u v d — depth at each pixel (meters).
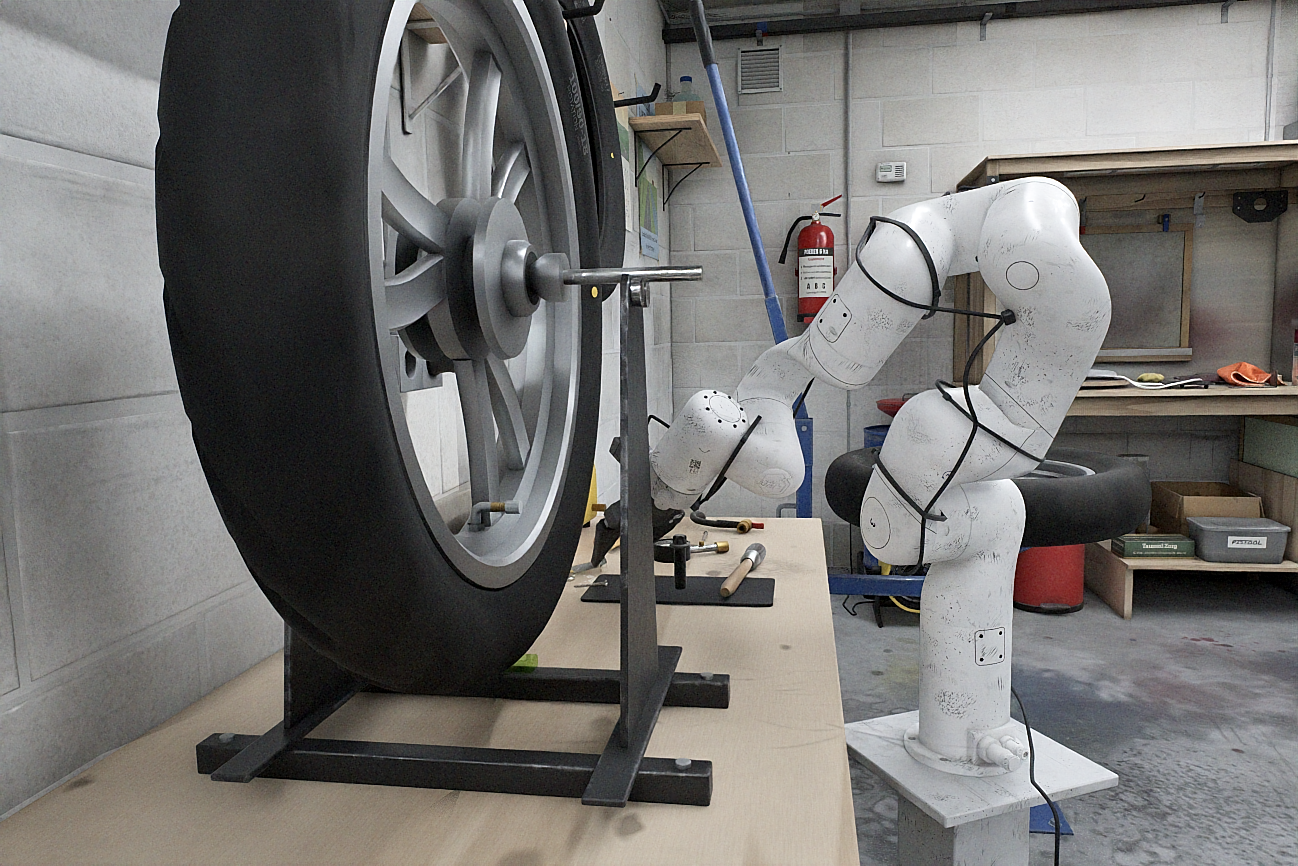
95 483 0.744
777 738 0.753
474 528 0.747
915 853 1.027
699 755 0.726
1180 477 3.791
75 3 0.725
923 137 3.804
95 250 0.745
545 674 0.841
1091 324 0.790
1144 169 3.156
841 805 0.645
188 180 0.421
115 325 0.766
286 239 0.423
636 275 0.703
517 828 0.624
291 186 0.421
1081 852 1.835
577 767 0.660
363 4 0.457
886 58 3.794
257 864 0.588
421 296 0.631
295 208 0.424
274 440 0.446
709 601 1.125
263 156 0.418
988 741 0.951
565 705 0.829
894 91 3.803
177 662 0.842
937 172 3.811
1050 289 0.771
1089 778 0.946
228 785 0.693
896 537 0.920
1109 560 3.417
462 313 0.696
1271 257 3.496
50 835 0.628
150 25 0.809
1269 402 3.094
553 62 0.846
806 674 0.891
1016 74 3.719
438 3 0.677
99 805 0.668
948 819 0.879
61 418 0.712
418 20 1.302
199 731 0.791
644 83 3.391
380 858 0.592
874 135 3.836
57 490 0.706
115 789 0.691
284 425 0.441
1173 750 2.262
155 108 0.814
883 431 3.712
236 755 0.677
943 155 3.800
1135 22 3.627
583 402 0.959
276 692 0.875
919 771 0.969
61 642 0.709
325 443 0.449
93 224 0.743
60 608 0.708
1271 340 3.528
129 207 0.784
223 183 0.417
